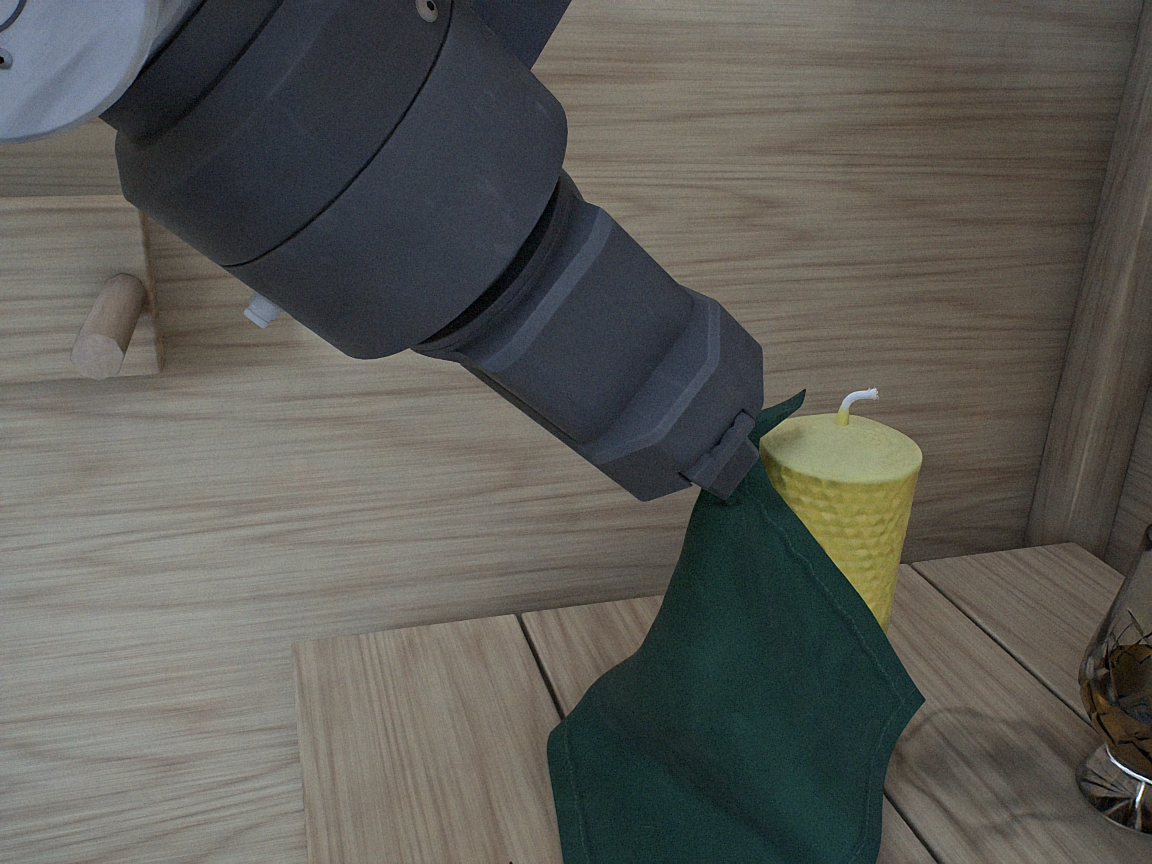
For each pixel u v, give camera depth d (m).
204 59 0.217
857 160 0.545
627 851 0.392
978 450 0.641
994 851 0.400
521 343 0.264
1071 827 0.413
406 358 0.518
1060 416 0.637
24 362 0.419
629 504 0.586
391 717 0.460
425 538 0.558
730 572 0.364
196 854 0.594
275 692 0.569
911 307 0.588
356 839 0.395
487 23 0.262
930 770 0.440
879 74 0.530
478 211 0.244
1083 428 0.620
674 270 0.540
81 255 0.410
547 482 0.566
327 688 0.477
